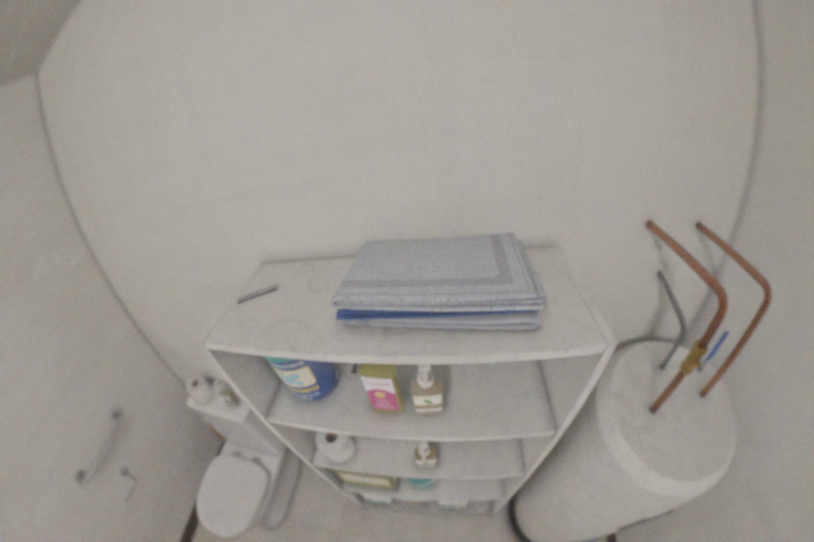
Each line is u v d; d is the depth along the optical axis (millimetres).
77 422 628
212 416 1087
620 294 639
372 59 430
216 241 711
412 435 570
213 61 434
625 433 446
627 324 695
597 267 606
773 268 299
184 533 978
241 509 938
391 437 580
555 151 479
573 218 550
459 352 388
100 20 304
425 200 580
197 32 389
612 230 546
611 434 469
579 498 558
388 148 527
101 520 516
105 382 848
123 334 1010
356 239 654
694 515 375
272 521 1137
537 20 343
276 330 479
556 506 683
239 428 1093
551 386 572
